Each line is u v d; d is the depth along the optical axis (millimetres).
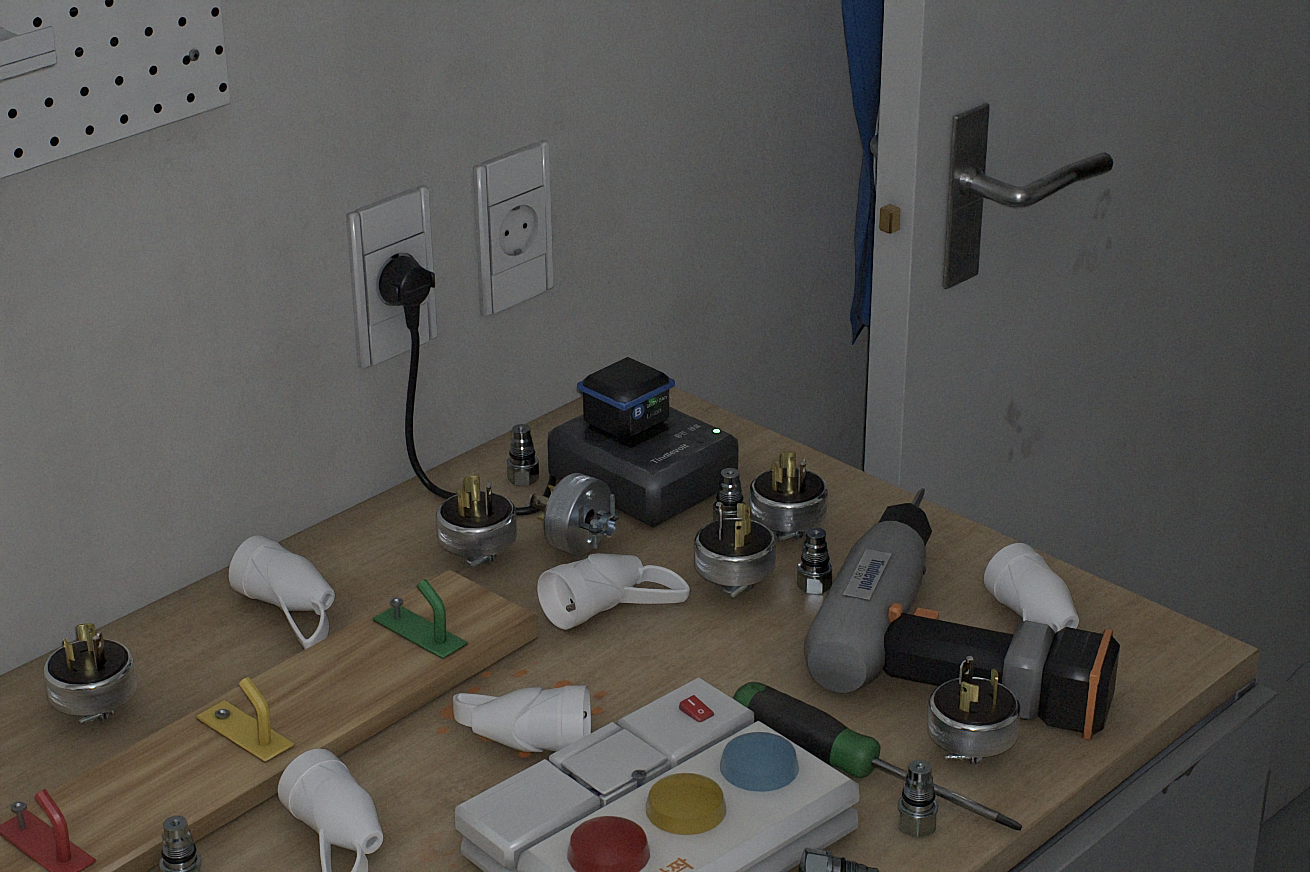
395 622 1561
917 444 1932
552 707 1447
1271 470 2412
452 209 1718
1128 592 1628
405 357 1735
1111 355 2102
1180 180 2079
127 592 1615
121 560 1601
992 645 1494
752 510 1679
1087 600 1619
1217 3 2017
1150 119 2007
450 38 1658
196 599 1629
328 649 1538
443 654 1528
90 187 1477
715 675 1543
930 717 1445
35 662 1563
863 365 2182
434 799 1430
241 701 1488
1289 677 2629
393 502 1743
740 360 2039
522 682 1538
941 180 1824
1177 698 1517
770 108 1950
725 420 1851
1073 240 1989
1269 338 2305
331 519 1722
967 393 1958
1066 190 1954
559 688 1462
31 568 1546
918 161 1794
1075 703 1469
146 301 1540
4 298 1458
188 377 1589
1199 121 2066
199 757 1436
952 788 1436
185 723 1467
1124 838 1460
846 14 1914
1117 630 1587
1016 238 1927
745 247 1990
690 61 1856
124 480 1579
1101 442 2145
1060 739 1479
